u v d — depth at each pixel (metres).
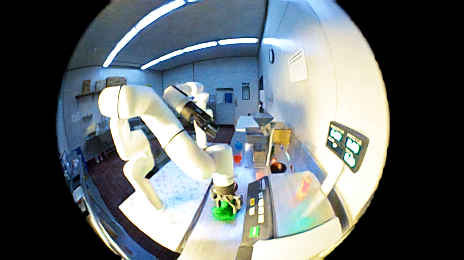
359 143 0.105
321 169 0.410
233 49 3.256
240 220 0.332
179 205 0.435
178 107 0.401
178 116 4.830
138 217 0.269
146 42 1.742
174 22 1.343
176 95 0.404
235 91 4.249
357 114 0.167
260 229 0.221
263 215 0.276
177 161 0.231
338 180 0.239
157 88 4.757
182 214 0.380
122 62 2.142
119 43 1.074
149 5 0.539
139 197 0.410
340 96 0.284
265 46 1.971
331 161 0.346
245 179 0.609
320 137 0.501
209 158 0.260
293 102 0.986
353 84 0.163
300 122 0.832
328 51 0.270
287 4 0.372
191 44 2.625
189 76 4.675
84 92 0.881
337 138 0.232
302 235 0.107
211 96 4.706
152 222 0.278
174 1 0.679
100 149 1.757
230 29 1.931
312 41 0.384
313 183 0.321
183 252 0.152
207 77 4.513
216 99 4.690
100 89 1.537
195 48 2.806
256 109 4.246
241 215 0.359
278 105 1.593
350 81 0.180
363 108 0.121
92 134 1.276
